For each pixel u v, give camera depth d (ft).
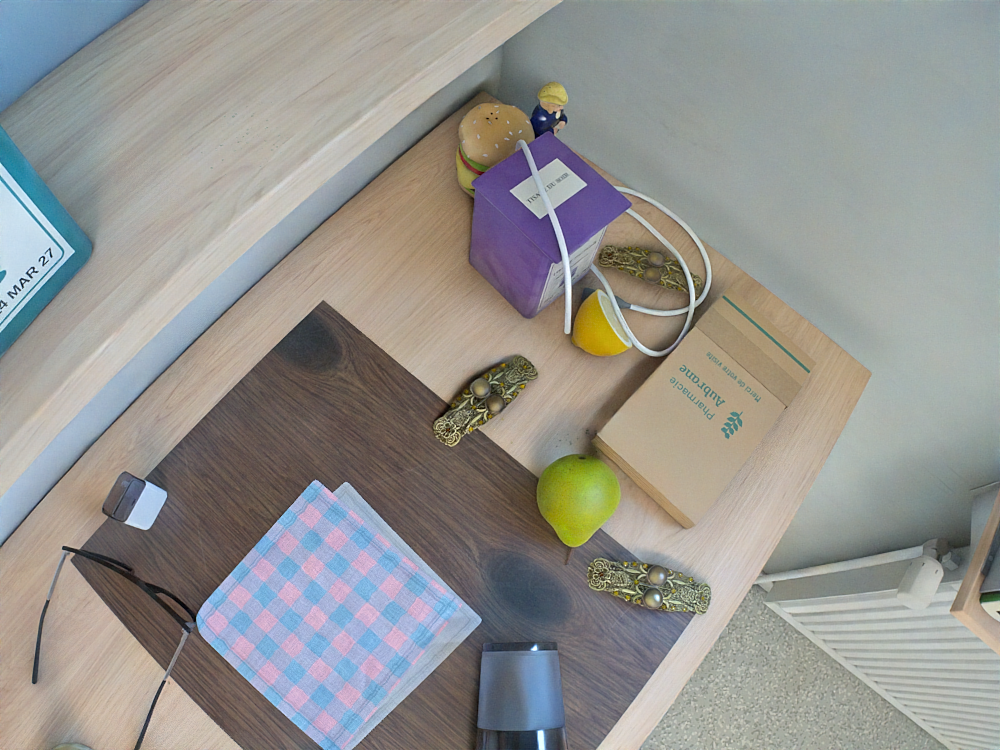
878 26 1.354
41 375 0.743
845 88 1.554
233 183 0.868
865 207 1.793
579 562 1.793
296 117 0.919
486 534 1.804
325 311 2.019
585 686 1.666
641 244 2.205
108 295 0.791
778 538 1.859
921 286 1.838
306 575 1.716
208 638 1.618
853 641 3.496
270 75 0.949
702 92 1.911
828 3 1.403
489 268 2.014
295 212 1.995
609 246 2.166
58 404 0.750
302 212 2.028
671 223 2.249
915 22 1.276
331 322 2.007
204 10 1.004
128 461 1.798
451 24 1.016
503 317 2.062
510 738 1.409
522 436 1.923
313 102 0.931
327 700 1.597
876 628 3.127
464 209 2.203
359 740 1.567
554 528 1.738
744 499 1.898
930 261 1.748
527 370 1.973
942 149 1.467
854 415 2.531
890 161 1.616
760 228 2.175
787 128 1.791
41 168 0.861
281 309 2.017
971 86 1.285
